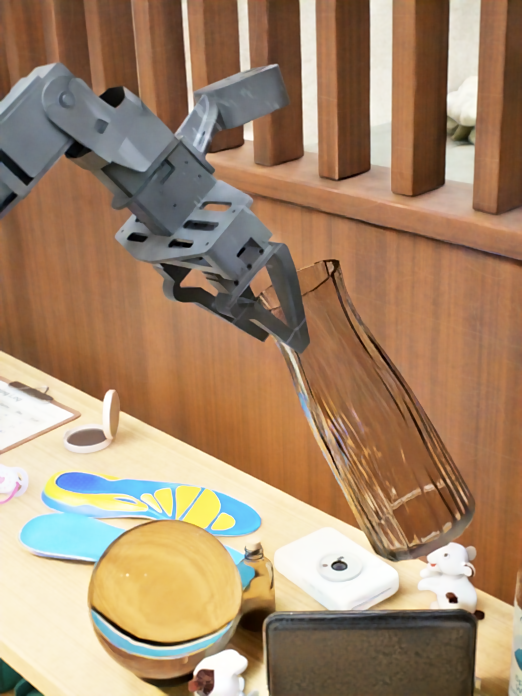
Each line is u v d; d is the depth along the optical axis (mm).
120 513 1293
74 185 1548
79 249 1592
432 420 1182
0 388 1635
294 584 1165
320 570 1117
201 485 1360
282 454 1394
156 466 1409
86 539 1246
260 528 1266
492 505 1157
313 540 1176
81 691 1026
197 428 1516
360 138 1199
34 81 587
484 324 1087
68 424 1527
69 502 1308
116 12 1426
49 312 1715
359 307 1208
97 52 1433
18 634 1107
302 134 1284
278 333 662
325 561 1136
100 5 1406
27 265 1719
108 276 1559
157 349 1527
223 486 1356
